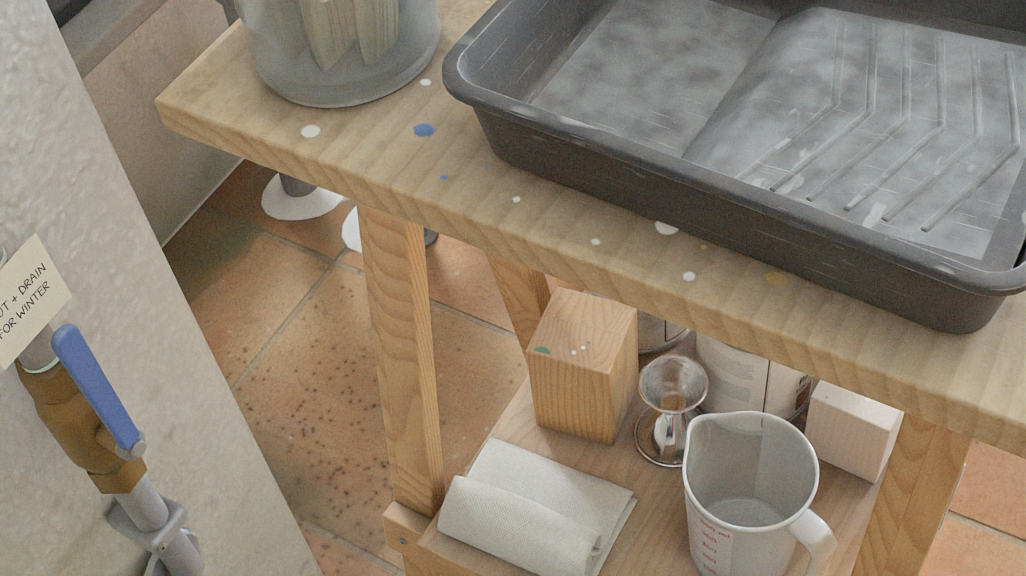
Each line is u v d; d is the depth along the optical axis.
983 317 0.441
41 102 0.542
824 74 0.520
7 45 0.511
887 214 0.453
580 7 0.581
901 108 0.494
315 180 0.567
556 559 0.872
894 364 0.451
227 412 0.769
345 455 1.337
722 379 0.914
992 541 1.190
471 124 0.559
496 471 0.947
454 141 0.552
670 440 0.933
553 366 0.904
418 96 0.575
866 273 0.450
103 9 1.355
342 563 1.251
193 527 0.778
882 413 0.865
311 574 0.953
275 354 1.438
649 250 0.499
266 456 1.346
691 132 0.537
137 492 0.641
